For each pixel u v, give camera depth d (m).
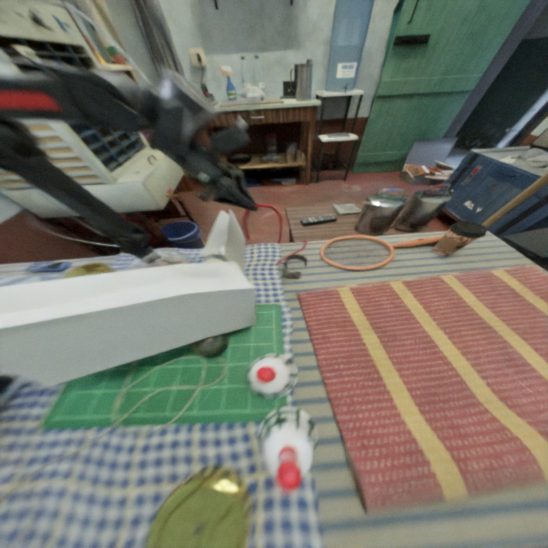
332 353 0.394
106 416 0.338
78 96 0.240
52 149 0.627
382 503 0.251
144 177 0.768
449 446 0.278
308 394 0.352
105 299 0.260
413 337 0.410
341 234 0.818
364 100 1.784
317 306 0.470
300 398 0.348
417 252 0.597
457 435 0.289
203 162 0.306
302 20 1.352
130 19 1.293
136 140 0.978
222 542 0.220
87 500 0.274
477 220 1.205
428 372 0.364
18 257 0.795
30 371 0.251
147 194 0.798
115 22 1.298
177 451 0.306
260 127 1.912
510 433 0.286
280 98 1.596
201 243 1.302
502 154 1.111
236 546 0.217
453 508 0.257
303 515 0.257
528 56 1.929
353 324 0.435
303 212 0.950
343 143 2.109
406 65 1.445
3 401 0.358
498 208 1.087
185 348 0.416
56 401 0.357
